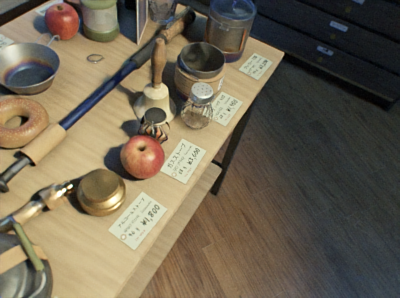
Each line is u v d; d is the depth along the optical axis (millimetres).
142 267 937
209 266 1176
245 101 672
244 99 675
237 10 667
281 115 1670
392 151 1627
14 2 1769
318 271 1219
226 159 1134
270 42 1855
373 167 1550
